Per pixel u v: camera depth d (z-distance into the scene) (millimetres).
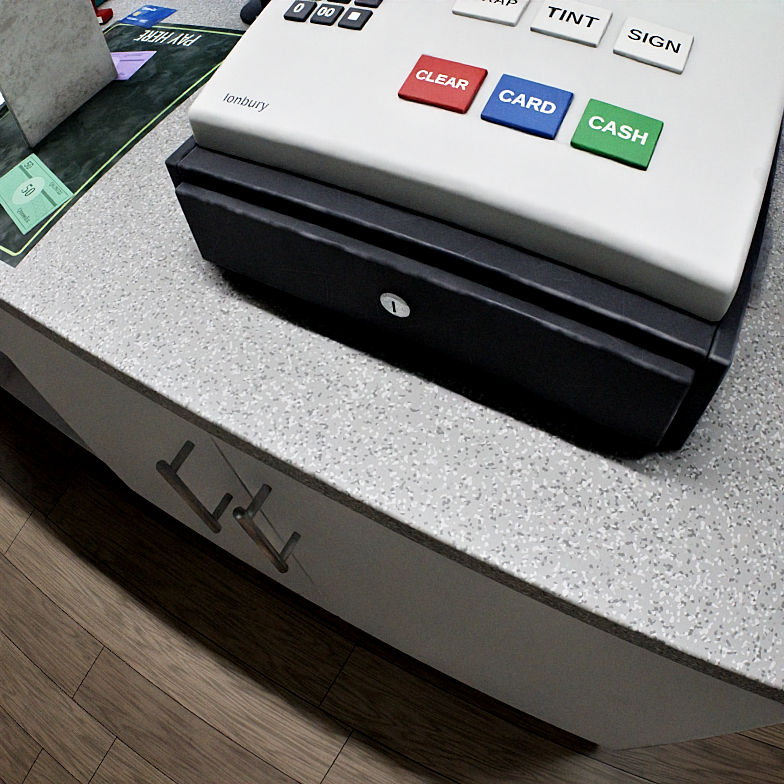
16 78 590
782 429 417
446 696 1176
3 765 1091
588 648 504
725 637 349
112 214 577
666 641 353
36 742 1128
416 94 383
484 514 404
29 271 549
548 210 347
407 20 409
